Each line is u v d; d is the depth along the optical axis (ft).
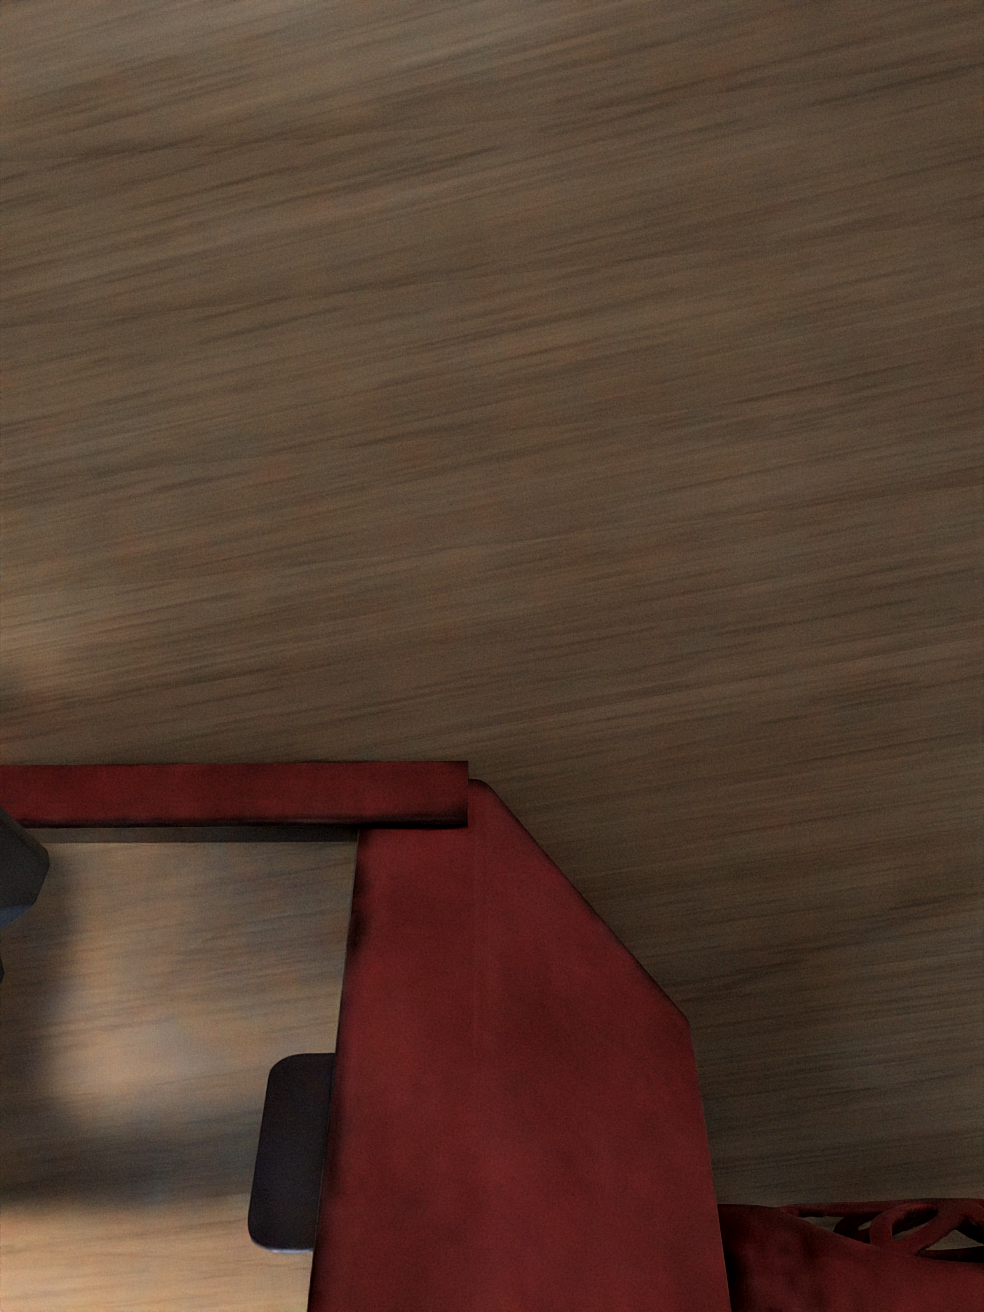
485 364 0.304
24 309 0.308
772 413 0.302
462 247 0.295
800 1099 0.370
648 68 0.278
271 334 0.305
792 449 0.305
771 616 0.320
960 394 0.297
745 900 0.349
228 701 0.341
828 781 0.334
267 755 0.345
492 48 0.280
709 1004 0.362
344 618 0.329
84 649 0.339
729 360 0.299
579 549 0.318
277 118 0.288
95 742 0.348
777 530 0.312
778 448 0.305
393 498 0.317
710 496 0.310
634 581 0.320
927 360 0.295
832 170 0.283
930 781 0.332
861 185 0.283
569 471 0.311
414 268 0.297
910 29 0.272
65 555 0.330
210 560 0.327
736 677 0.326
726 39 0.275
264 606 0.330
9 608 0.336
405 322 0.302
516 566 0.321
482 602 0.325
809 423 0.302
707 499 0.311
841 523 0.310
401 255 0.297
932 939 0.348
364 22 0.280
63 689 0.343
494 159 0.288
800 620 0.320
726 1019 0.363
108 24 0.284
